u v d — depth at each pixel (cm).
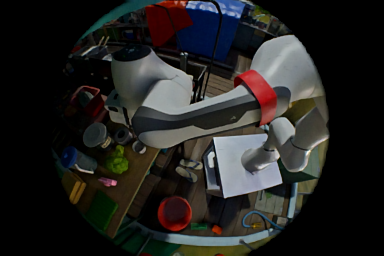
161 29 188.1
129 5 9.8
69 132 124.3
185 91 21.4
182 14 153.9
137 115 16.5
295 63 10.5
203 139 135.0
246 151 71.5
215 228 86.7
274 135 44.1
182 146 128.9
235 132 142.8
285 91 11.1
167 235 80.5
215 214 96.0
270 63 11.8
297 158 33.7
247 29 215.7
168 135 16.8
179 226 75.6
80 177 55.2
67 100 115.2
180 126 15.5
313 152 84.3
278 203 100.4
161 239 78.0
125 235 74.1
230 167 68.6
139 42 246.3
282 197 103.6
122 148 63.0
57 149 109.9
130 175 60.3
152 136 16.8
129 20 210.5
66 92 122.5
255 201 103.0
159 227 87.0
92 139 54.2
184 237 80.6
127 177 59.6
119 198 53.4
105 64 96.8
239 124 15.0
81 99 94.5
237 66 224.4
